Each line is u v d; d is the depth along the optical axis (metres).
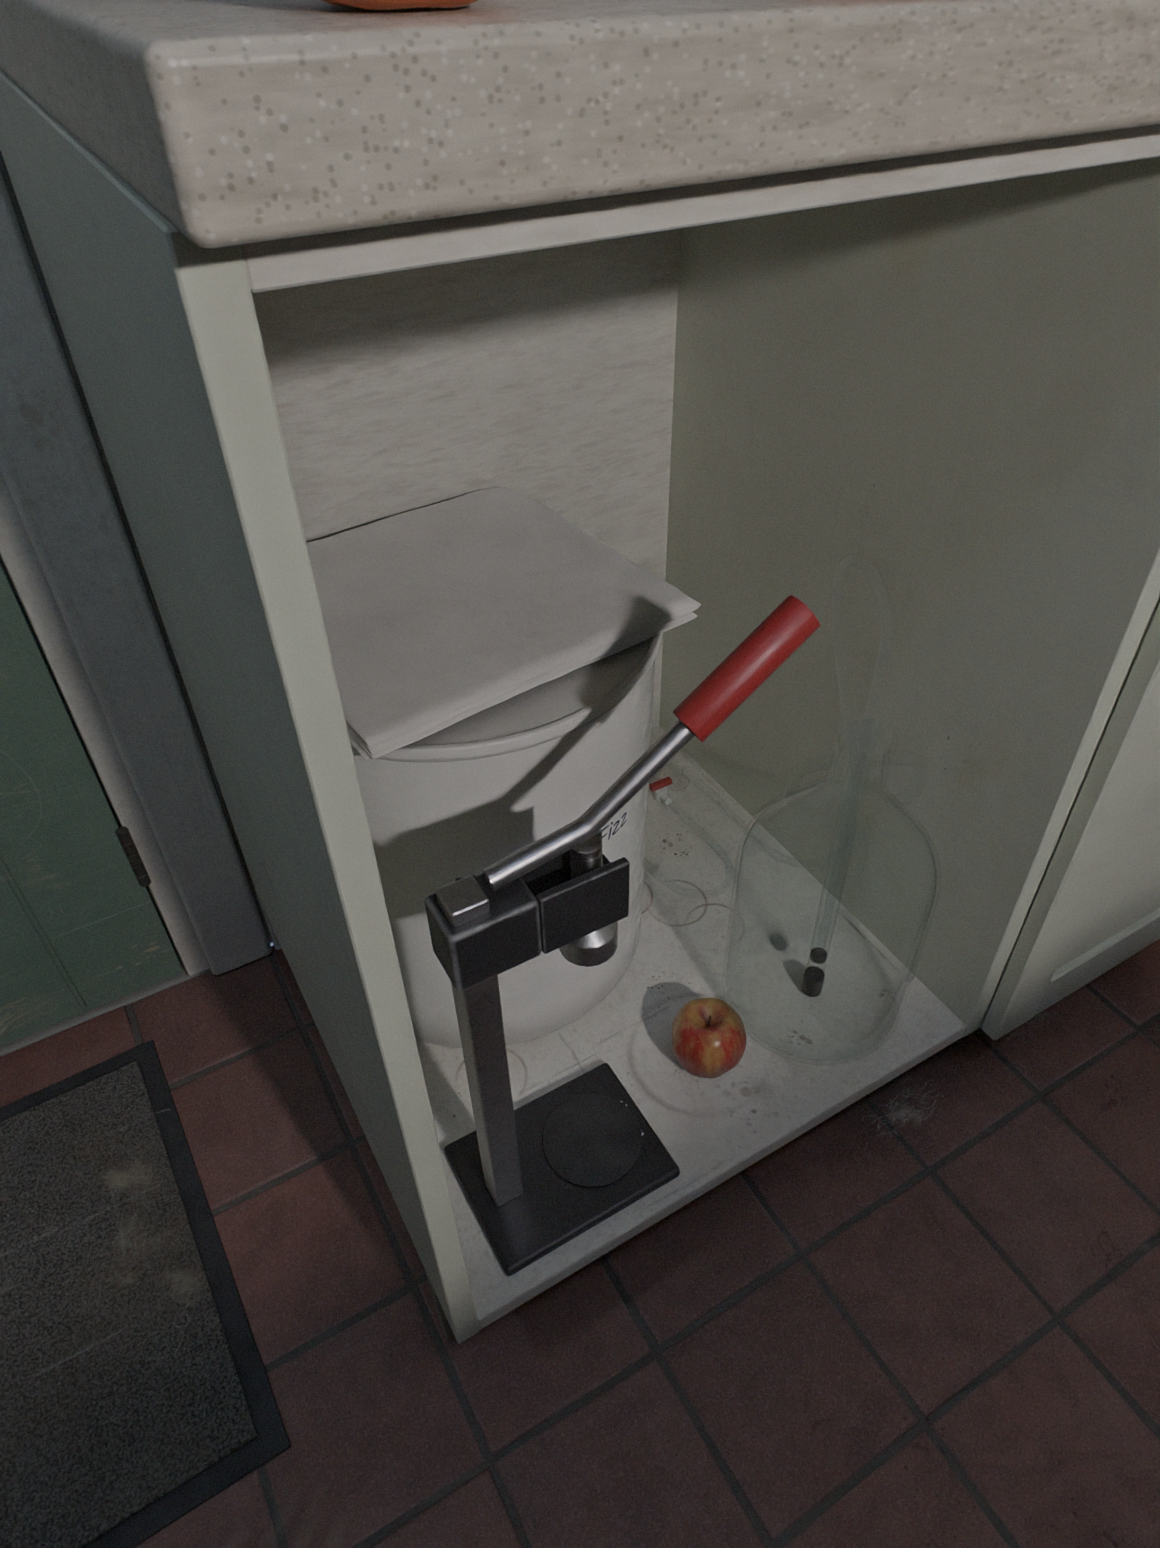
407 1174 0.611
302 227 0.240
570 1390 0.828
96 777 0.947
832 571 0.877
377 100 0.233
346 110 0.231
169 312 0.287
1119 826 0.785
